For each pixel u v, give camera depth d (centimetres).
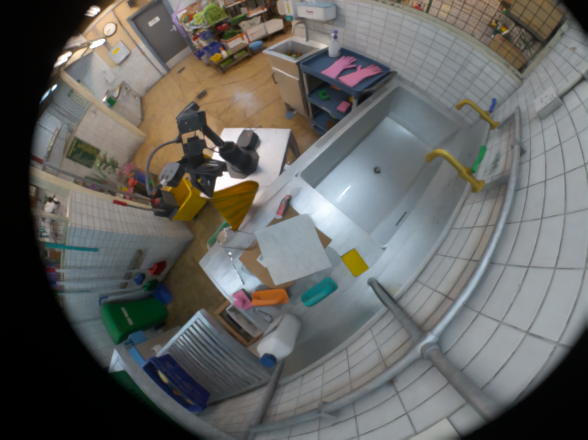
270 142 87.9
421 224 60.5
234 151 72.2
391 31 66.0
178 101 210.4
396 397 9.5
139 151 180.7
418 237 54.4
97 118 82.4
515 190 24.4
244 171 81.8
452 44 49.9
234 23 187.5
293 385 24.1
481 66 47.5
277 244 60.5
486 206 32.7
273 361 25.9
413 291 35.0
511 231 19.9
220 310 108.5
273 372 31.4
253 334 90.3
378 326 32.5
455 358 10.5
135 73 182.1
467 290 17.9
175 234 114.9
